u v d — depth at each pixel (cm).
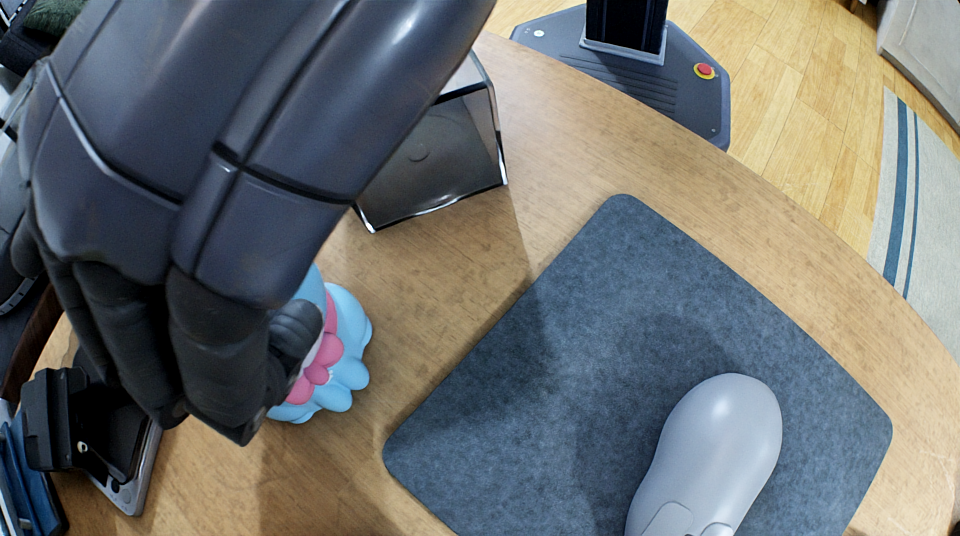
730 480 15.4
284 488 21.4
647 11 77.9
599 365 21.4
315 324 11.4
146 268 5.4
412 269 24.8
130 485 21.5
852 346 19.5
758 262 22.1
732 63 117.7
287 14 5.0
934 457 15.3
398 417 22.1
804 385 19.2
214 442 22.8
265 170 5.1
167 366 7.8
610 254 23.2
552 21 97.2
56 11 107.3
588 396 20.9
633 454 19.7
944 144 96.2
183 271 5.2
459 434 21.2
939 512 13.3
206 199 5.0
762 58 117.5
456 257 24.6
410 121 6.1
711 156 24.8
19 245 8.6
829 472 17.2
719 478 15.5
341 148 5.4
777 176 102.7
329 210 5.8
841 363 19.3
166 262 5.5
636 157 25.3
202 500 21.6
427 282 24.4
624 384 20.9
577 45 93.3
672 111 83.9
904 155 98.0
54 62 5.2
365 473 21.3
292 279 5.8
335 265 25.5
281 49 5.1
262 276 5.4
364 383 22.1
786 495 17.4
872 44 116.8
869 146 101.6
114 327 6.0
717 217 23.4
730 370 20.2
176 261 5.2
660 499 16.6
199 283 5.2
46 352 27.0
